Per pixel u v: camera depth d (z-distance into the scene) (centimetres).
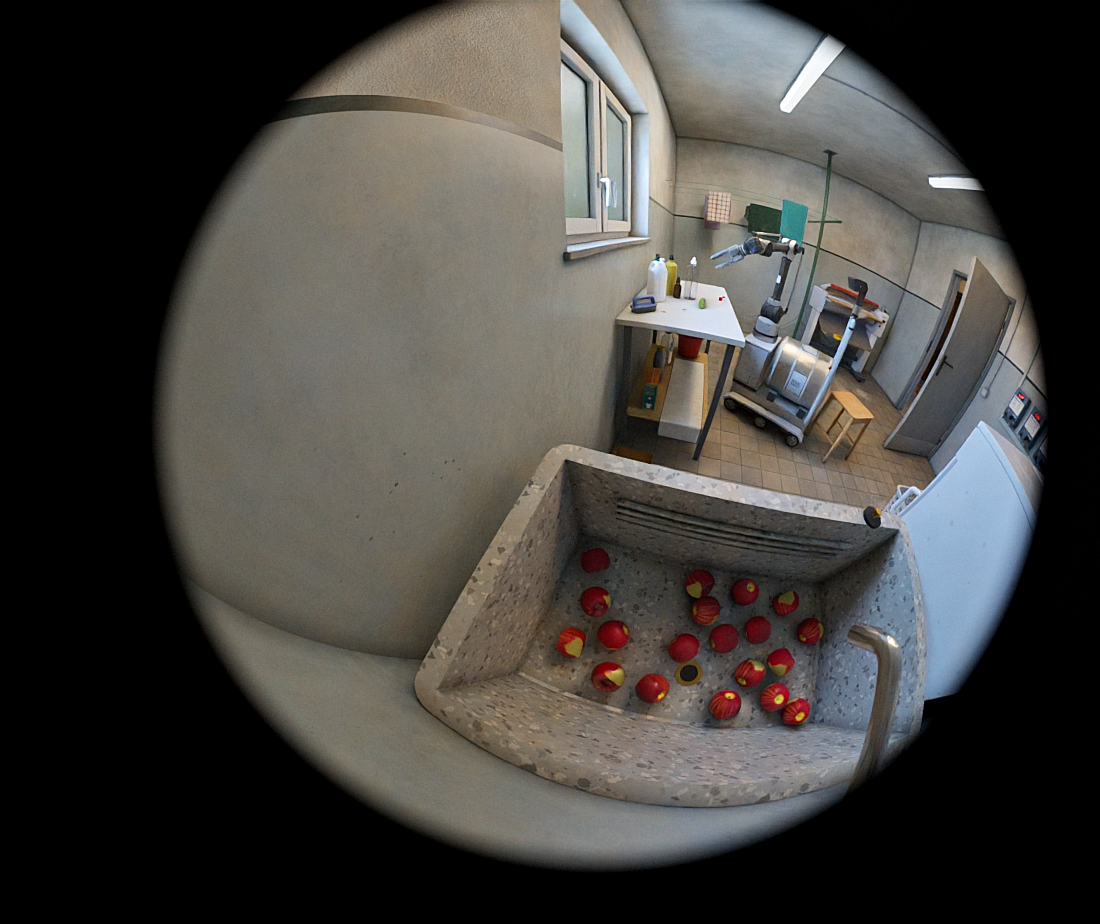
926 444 126.1
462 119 16.8
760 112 82.8
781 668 33.2
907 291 156.0
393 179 14.9
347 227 13.3
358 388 21.3
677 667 43.2
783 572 53.1
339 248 13.7
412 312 25.9
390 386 25.7
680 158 198.7
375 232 16.7
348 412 20.5
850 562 42.0
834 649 31.7
